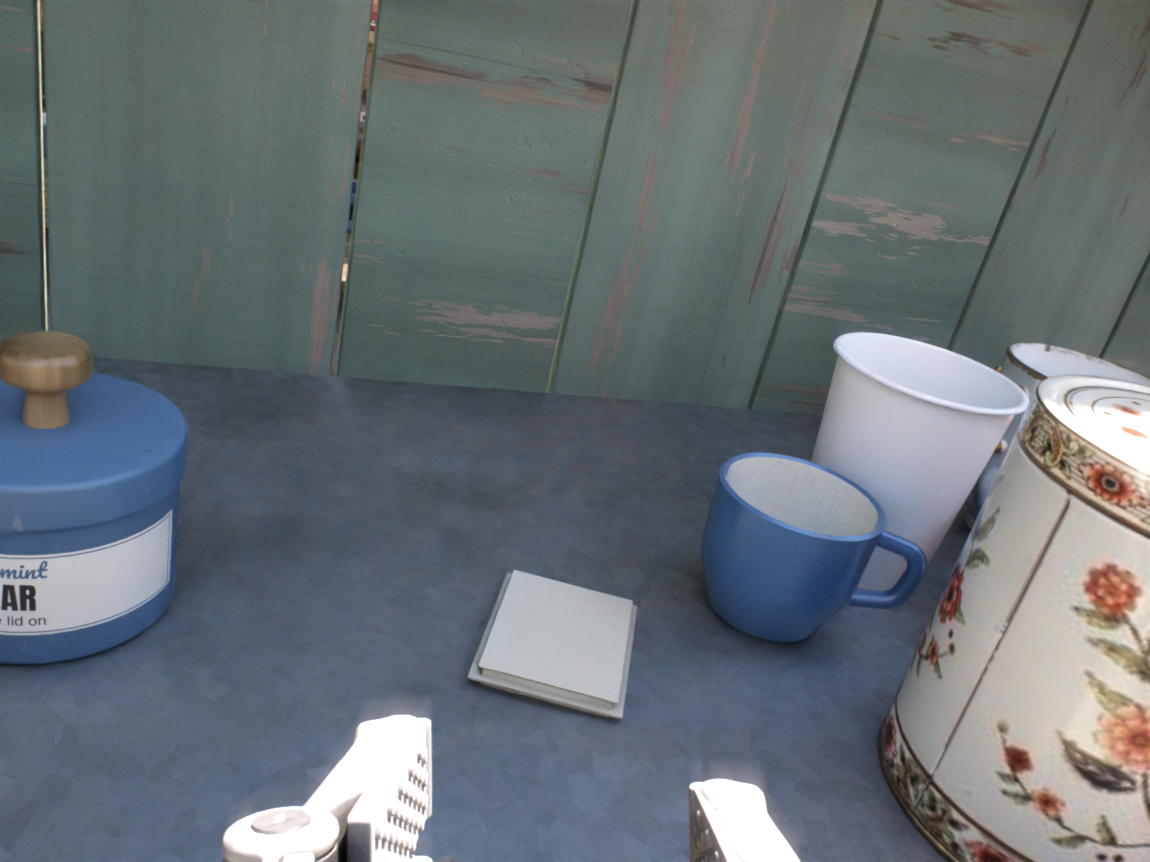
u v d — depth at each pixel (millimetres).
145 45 396
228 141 422
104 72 397
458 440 450
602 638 322
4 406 272
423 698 288
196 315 454
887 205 531
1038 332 606
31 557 250
